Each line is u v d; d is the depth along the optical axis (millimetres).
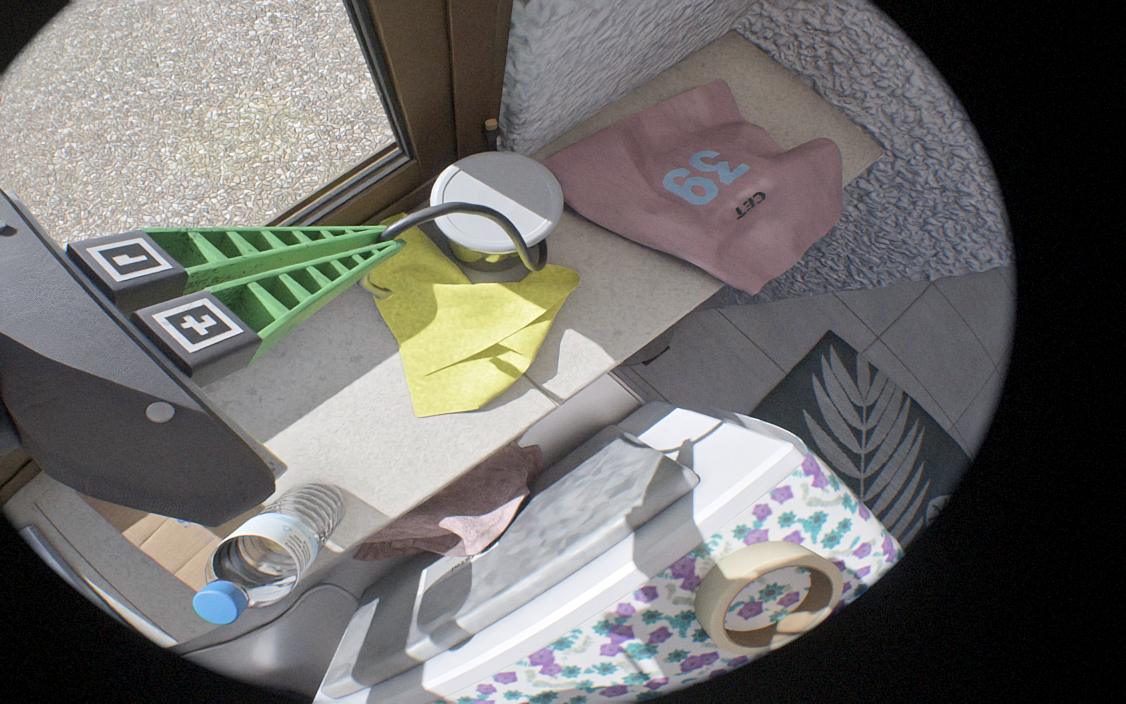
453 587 352
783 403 1278
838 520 270
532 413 393
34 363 86
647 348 1058
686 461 351
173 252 150
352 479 385
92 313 102
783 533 271
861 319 1317
